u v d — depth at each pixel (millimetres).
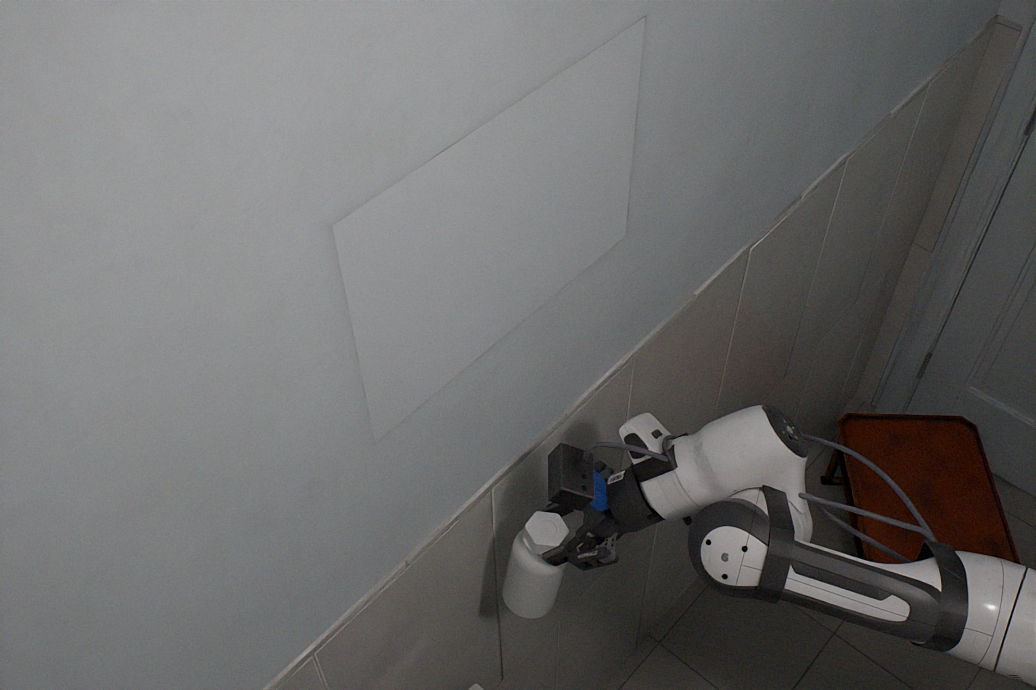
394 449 1091
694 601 2531
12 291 631
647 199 1253
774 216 1643
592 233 1187
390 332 970
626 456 1672
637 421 1195
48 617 808
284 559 1034
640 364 1508
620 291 1331
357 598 1203
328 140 776
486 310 1090
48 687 852
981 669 2404
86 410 727
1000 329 2485
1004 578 994
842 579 1001
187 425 818
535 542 1269
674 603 2521
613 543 1215
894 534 2345
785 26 1304
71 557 793
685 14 1093
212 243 738
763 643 2454
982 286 2441
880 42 1607
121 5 589
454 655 1531
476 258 1022
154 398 774
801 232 1776
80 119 607
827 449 2829
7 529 728
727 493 1142
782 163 1548
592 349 1358
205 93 666
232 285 776
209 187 709
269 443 914
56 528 765
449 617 1439
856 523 2464
